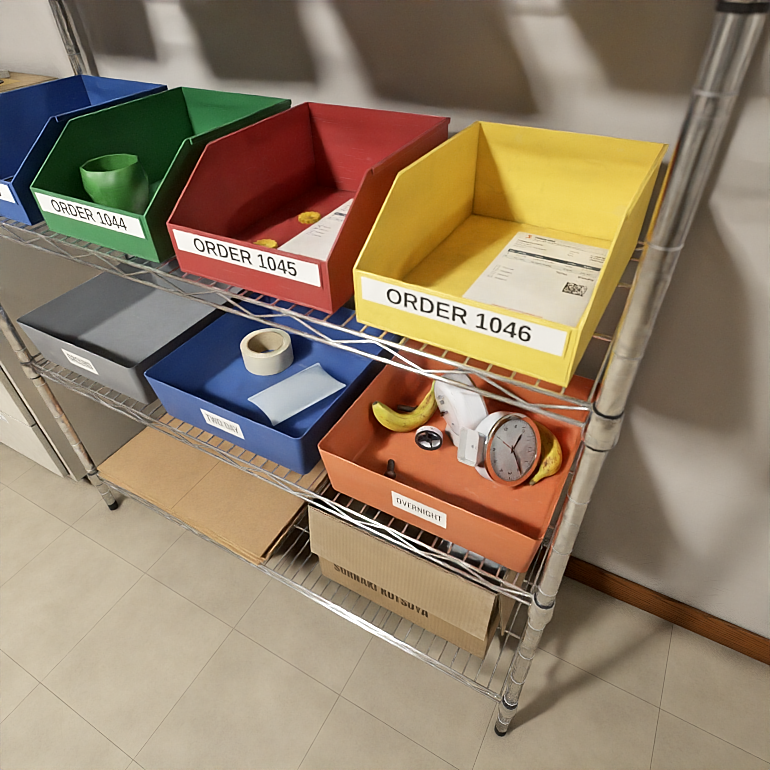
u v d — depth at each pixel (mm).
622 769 1055
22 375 1345
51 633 1295
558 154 732
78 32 1115
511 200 804
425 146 741
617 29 671
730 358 843
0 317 1127
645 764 1060
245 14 907
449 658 1223
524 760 1071
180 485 1379
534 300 651
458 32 762
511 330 528
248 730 1126
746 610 1140
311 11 848
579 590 1336
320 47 876
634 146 680
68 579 1402
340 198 912
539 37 717
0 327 1142
